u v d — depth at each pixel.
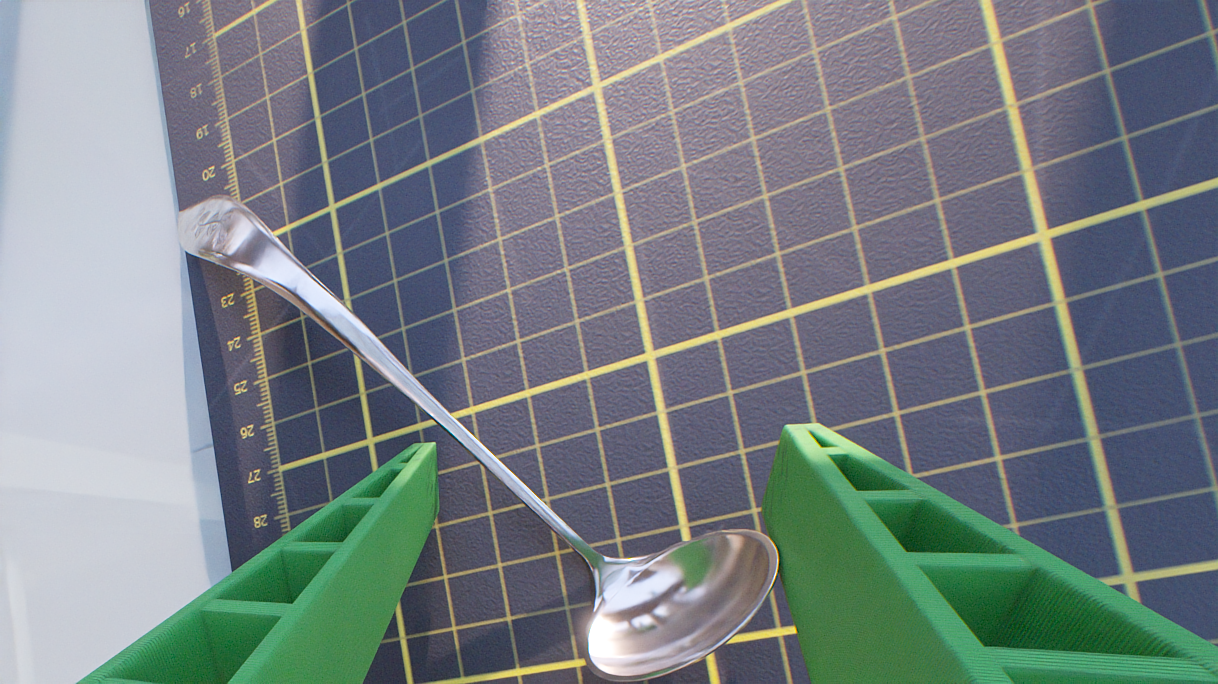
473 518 0.116
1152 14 0.084
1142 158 0.085
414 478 0.095
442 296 0.119
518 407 0.114
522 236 0.114
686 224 0.104
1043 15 0.088
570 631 0.110
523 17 0.114
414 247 0.121
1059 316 0.088
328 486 0.127
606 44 0.109
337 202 0.127
